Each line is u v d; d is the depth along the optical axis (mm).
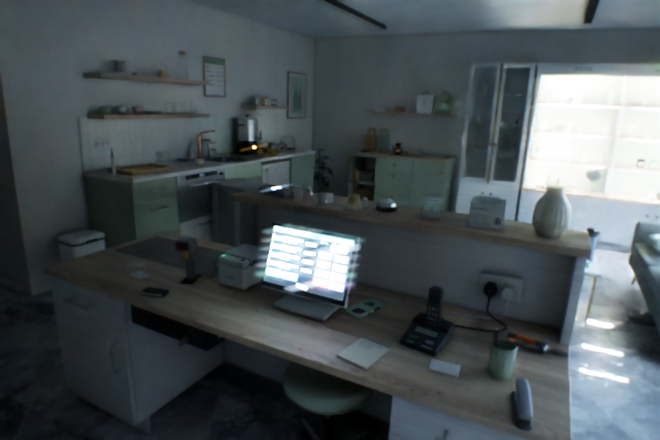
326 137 6626
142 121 3932
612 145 4845
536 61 5109
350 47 6151
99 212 3509
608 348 2807
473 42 5390
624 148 4853
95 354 1900
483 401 1135
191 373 2164
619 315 3281
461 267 1659
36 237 3240
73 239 3203
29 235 3191
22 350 2557
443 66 5619
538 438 1023
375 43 5972
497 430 1090
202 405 2165
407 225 1588
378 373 1245
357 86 6225
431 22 4912
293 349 1354
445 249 1674
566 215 1398
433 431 1178
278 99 5790
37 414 2039
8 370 2359
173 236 2434
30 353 2531
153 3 3847
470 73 5139
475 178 5367
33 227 3209
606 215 4761
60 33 3169
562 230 1414
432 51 5643
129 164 3878
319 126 6643
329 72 6381
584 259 1345
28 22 2960
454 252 1660
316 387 1524
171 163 4111
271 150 5136
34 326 2836
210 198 4042
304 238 1597
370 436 2000
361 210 1731
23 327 2816
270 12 4681
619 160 4900
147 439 1926
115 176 3334
